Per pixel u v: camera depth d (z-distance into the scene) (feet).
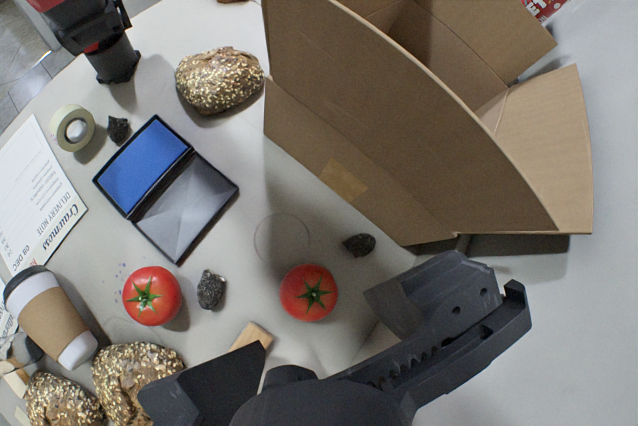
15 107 2.373
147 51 0.801
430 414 0.471
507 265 0.604
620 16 0.512
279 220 0.858
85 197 0.644
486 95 1.108
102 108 0.706
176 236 0.731
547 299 0.423
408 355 0.219
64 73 0.649
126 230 0.684
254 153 0.875
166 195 0.742
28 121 0.561
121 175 0.668
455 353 0.233
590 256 0.375
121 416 0.450
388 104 0.403
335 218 0.922
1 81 2.186
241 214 0.822
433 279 0.268
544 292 0.442
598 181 0.440
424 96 0.330
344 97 0.469
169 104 0.803
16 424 0.319
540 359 0.349
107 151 0.696
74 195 0.621
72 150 0.608
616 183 0.382
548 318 0.392
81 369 0.523
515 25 0.747
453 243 0.821
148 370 0.548
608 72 0.528
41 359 0.462
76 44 0.426
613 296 0.282
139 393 0.226
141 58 0.788
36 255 0.528
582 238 0.418
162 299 0.575
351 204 0.941
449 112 0.323
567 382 0.271
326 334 0.830
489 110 1.040
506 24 0.769
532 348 0.382
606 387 0.204
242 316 0.759
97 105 0.699
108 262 0.643
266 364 0.747
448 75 1.161
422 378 0.222
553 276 0.443
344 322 0.857
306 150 0.806
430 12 0.920
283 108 0.674
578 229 0.371
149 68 0.795
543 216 0.340
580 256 0.401
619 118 0.431
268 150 0.893
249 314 0.767
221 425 0.255
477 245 0.788
